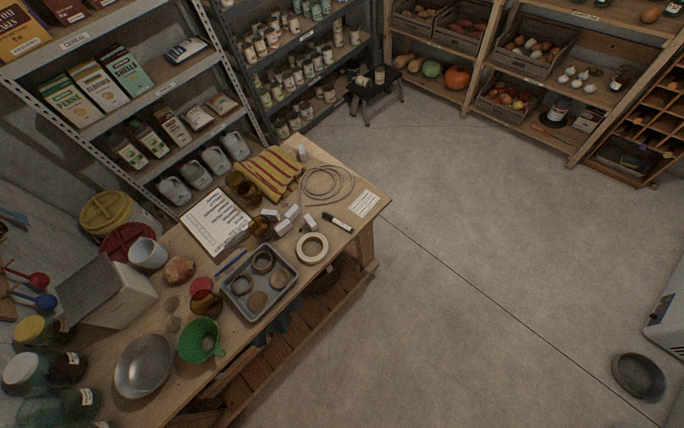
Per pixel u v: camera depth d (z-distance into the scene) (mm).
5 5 1068
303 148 1191
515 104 2070
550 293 1623
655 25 1306
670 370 1384
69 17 1228
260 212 1116
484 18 2047
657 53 1567
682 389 1329
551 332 1527
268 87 2193
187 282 1006
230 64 1836
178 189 2055
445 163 2170
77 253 1589
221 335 899
